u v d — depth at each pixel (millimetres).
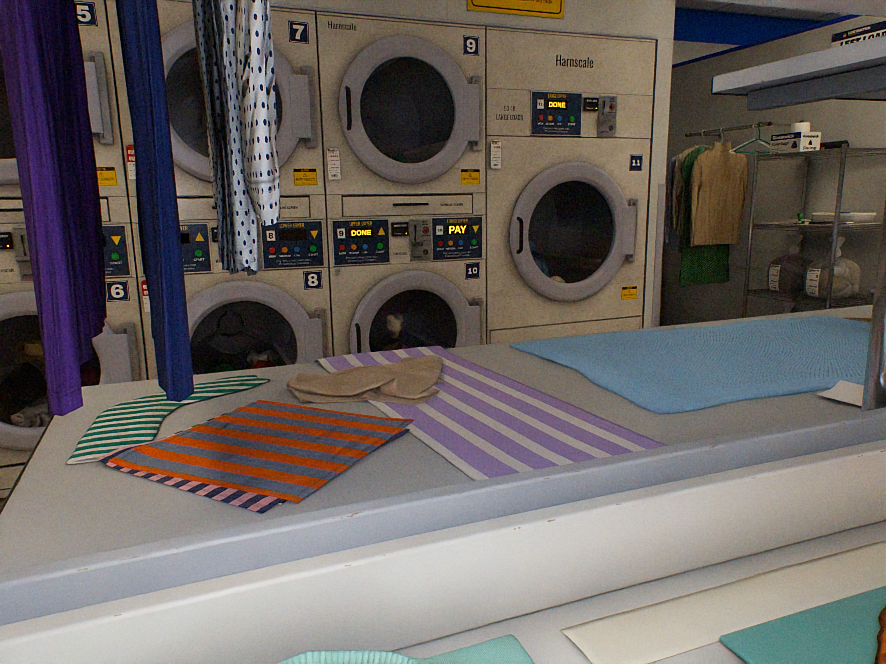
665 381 1047
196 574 445
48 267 448
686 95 5415
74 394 480
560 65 3348
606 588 498
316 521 471
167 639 381
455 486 523
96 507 657
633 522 496
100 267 823
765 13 6492
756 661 394
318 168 2996
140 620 374
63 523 626
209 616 388
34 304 2646
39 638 356
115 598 428
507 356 1243
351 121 2929
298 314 3037
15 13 425
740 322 1504
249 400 995
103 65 2612
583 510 480
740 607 475
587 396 988
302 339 3064
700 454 595
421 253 3243
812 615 436
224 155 578
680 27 6246
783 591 493
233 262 587
